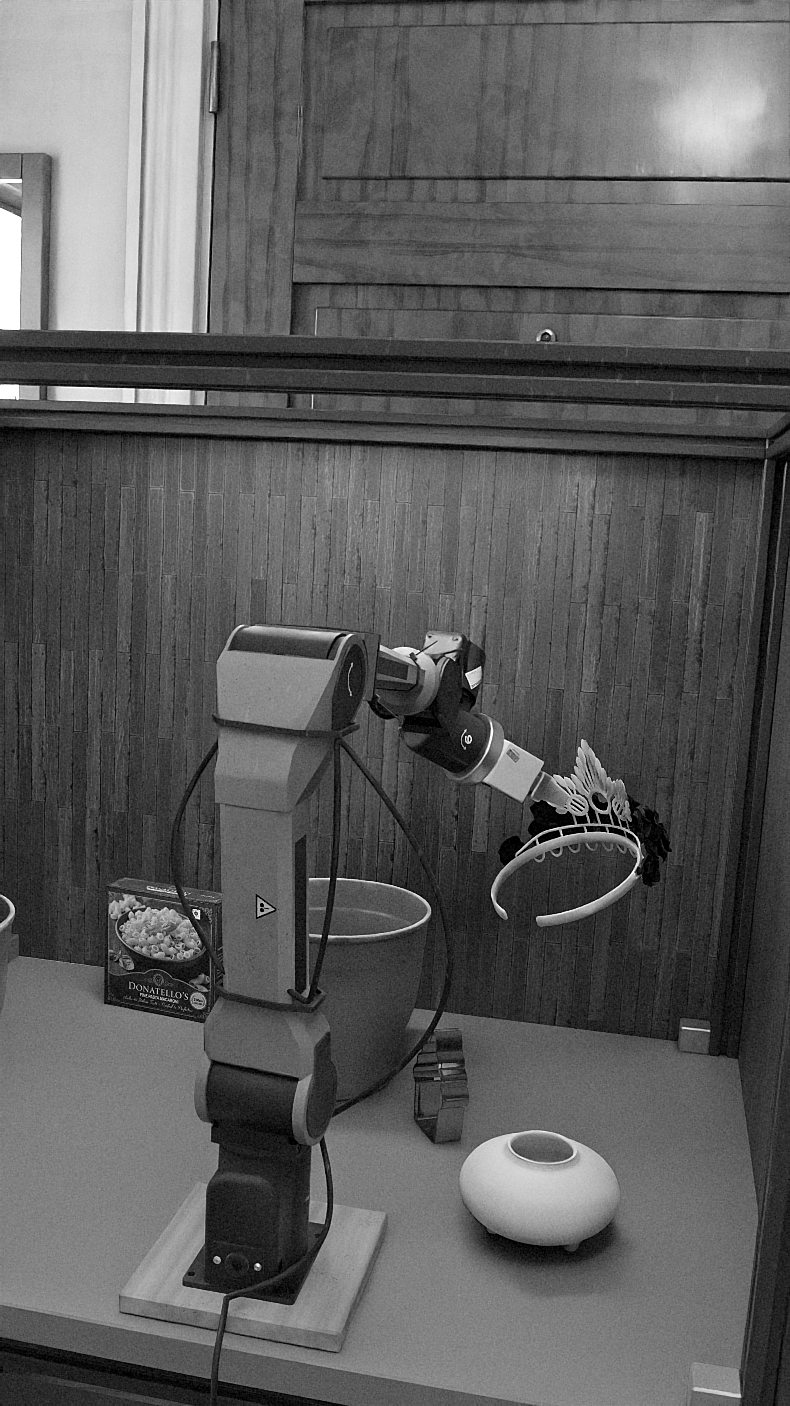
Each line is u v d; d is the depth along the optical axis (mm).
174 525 1374
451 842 1362
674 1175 1064
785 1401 747
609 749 1314
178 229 1715
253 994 843
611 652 1299
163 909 1322
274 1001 839
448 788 1354
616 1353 830
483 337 1677
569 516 1289
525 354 692
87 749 1432
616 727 1309
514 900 1357
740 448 1218
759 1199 1014
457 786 1352
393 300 1700
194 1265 872
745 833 1275
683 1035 1312
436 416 1272
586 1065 1272
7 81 1753
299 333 1732
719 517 1259
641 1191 1036
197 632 1386
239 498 1356
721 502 1257
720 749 1291
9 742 1451
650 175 1606
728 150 1583
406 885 1379
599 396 688
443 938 1379
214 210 1721
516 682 1323
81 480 1389
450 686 1104
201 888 1428
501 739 1177
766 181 1583
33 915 1476
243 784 808
